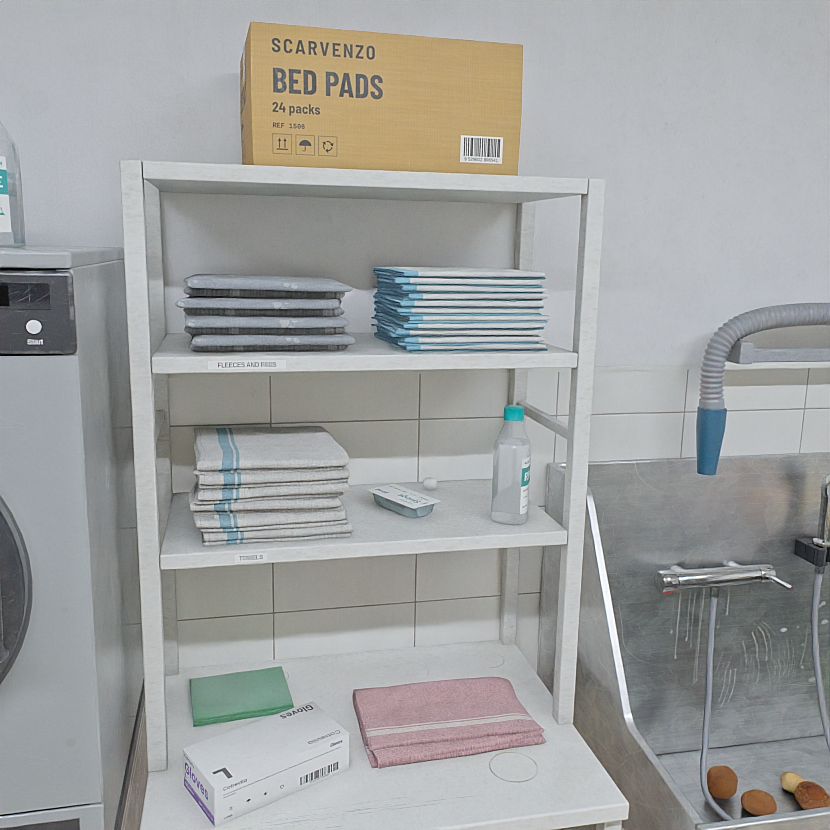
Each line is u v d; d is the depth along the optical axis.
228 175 1.199
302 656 1.739
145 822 1.236
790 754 1.974
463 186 1.276
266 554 1.321
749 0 1.675
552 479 1.736
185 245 1.531
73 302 0.991
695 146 1.710
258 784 1.260
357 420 1.666
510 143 1.315
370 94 1.246
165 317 1.535
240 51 1.488
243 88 1.363
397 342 1.351
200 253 1.539
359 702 1.514
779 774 1.898
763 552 1.911
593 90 1.641
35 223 1.470
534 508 1.551
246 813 1.256
